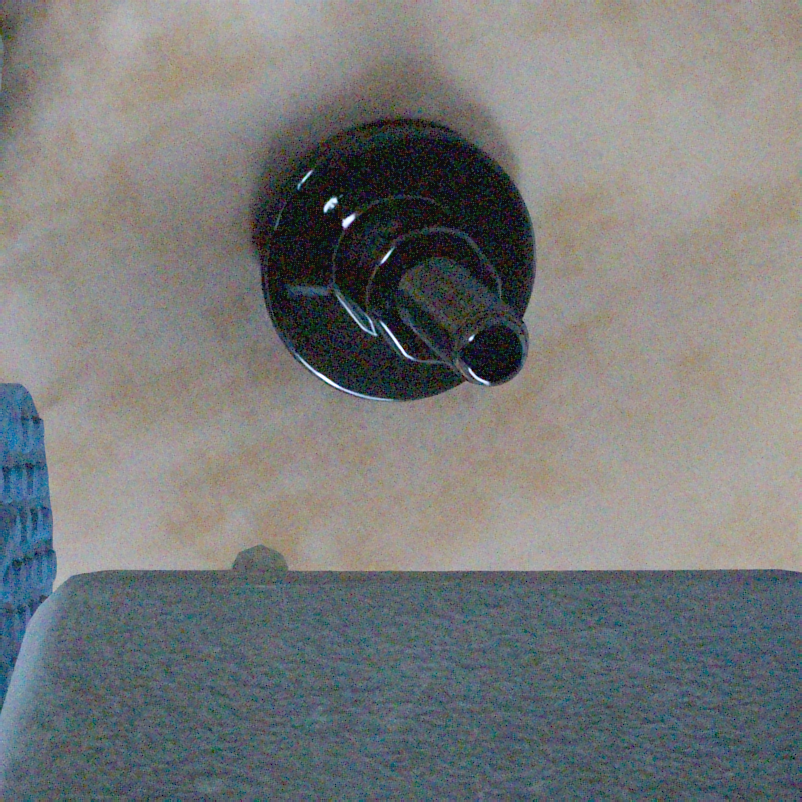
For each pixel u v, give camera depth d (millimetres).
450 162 230
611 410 251
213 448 241
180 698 73
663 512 256
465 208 232
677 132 243
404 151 229
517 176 240
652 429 252
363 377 235
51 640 77
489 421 247
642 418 252
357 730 71
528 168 240
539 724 71
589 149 241
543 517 252
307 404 242
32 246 230
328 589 79
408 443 246
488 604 78
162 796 68
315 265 230
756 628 76
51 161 228
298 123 233
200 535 243
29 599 174
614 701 72
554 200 242
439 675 74
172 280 234
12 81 224
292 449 243
